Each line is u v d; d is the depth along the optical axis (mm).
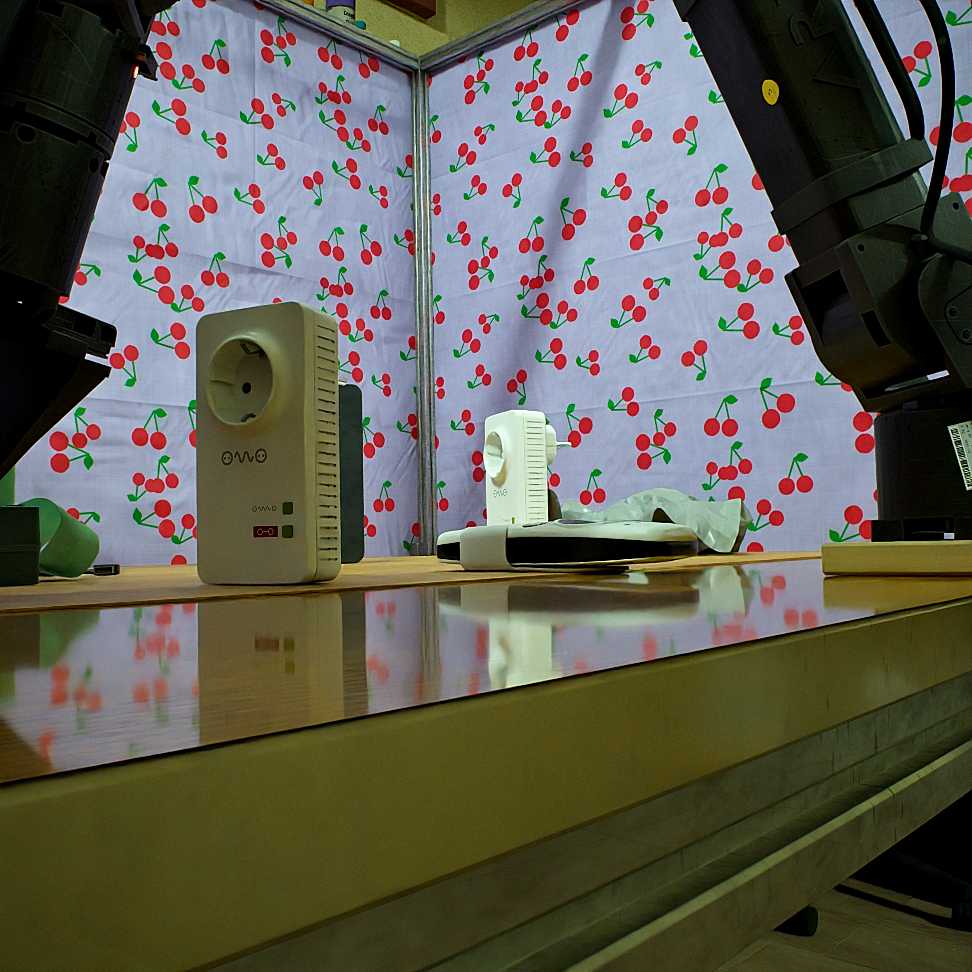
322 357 473
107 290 1101
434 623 243
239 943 101
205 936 98
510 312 1364
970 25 975
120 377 1108
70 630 243
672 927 180
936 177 409
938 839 2037
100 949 90
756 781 207
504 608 290
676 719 166
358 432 925
